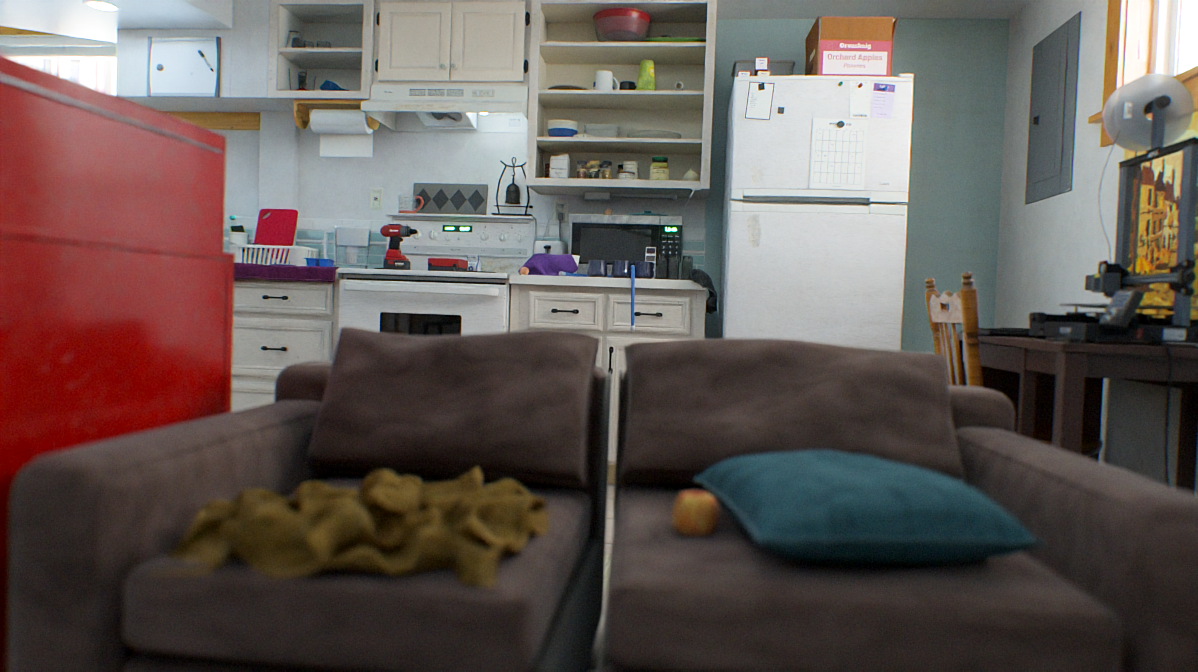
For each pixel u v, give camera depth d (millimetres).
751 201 3446
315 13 4175
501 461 1626
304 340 3741
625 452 1711
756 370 1753
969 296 2370
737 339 1805
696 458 1662
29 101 1269
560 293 3603
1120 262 2376
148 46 4064
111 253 1444
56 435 1334
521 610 1092
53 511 1143
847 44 3414
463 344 1734
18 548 1152
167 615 1133
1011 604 1139
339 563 1128
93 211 1413
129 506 1191
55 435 1332
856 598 1147
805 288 3350
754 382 1744
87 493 1149
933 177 4006
